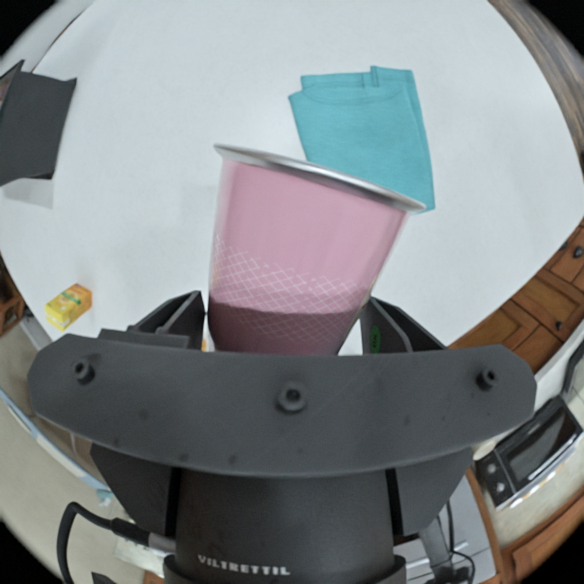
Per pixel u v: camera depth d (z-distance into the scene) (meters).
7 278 1.098
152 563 0.925
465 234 0.371
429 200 0.335
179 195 0.354
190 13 0.218
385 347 0.088
